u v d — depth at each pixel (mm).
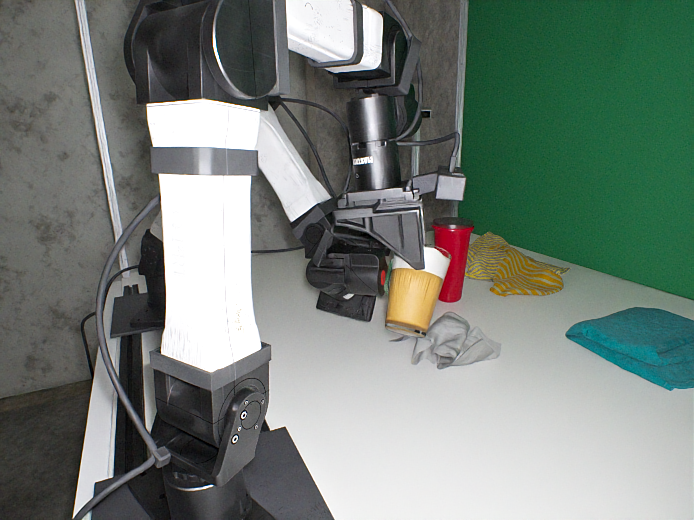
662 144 922
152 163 303
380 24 443
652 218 964
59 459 1584
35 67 1707
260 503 395
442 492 448
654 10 894
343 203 514
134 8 1794
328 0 378
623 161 1004
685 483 447
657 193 946
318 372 676
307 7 355
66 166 1841
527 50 1198
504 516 417
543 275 1019
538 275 1030
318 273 678
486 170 1412
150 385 649
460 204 1554
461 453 501
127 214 1991
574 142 1111
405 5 1957
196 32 261
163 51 278
